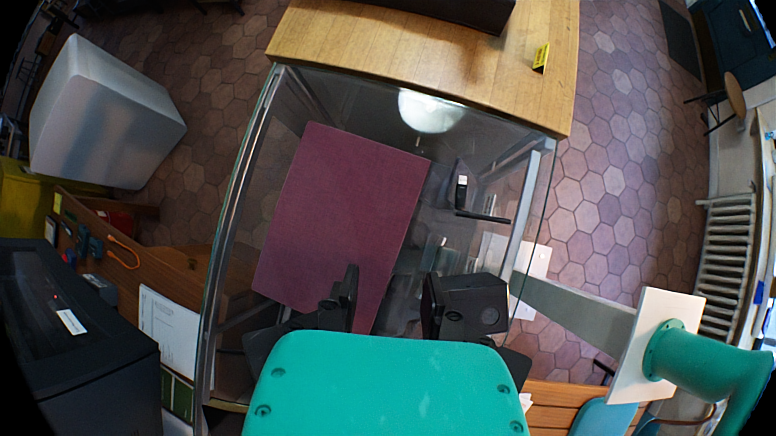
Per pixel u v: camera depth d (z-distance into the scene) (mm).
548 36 464
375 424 77
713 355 236
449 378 100
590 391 873
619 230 1360
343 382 93
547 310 832
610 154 1388
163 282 668
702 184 1351
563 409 873
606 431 824
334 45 474
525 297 1021
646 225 1354
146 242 1436
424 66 466
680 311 385
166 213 1442
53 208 706
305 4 483
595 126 1401
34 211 780
